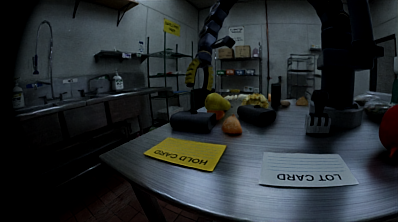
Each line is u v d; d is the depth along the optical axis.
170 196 0.122
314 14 2.940
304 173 0.151
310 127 0.266
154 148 0.218
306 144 0.231
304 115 0.416
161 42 2.552
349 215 0.077
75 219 0.445
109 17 1.367
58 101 0.822
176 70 3.132
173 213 0.849
